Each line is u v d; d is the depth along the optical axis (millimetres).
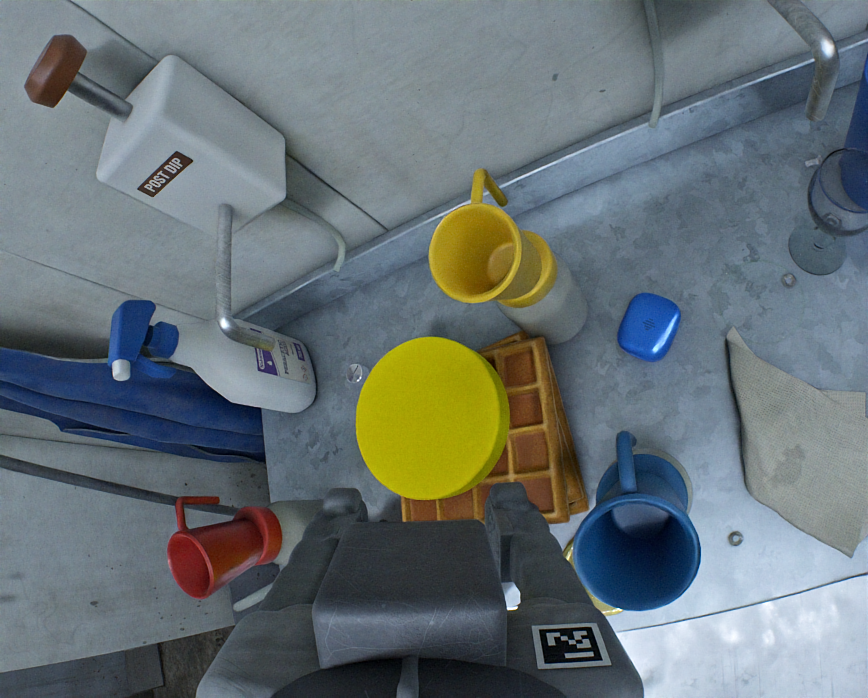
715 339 381
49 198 341
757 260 374
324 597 69
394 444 429
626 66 344
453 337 511
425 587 72
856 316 321
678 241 415
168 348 427
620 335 402
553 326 459
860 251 327
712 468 360
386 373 451
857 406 308
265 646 83
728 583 330
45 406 585
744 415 338
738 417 358
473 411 399
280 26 266
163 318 585
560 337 454
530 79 349
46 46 202
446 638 67
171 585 1136
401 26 286
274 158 327
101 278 469
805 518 303
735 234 389
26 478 894
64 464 993
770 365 332
